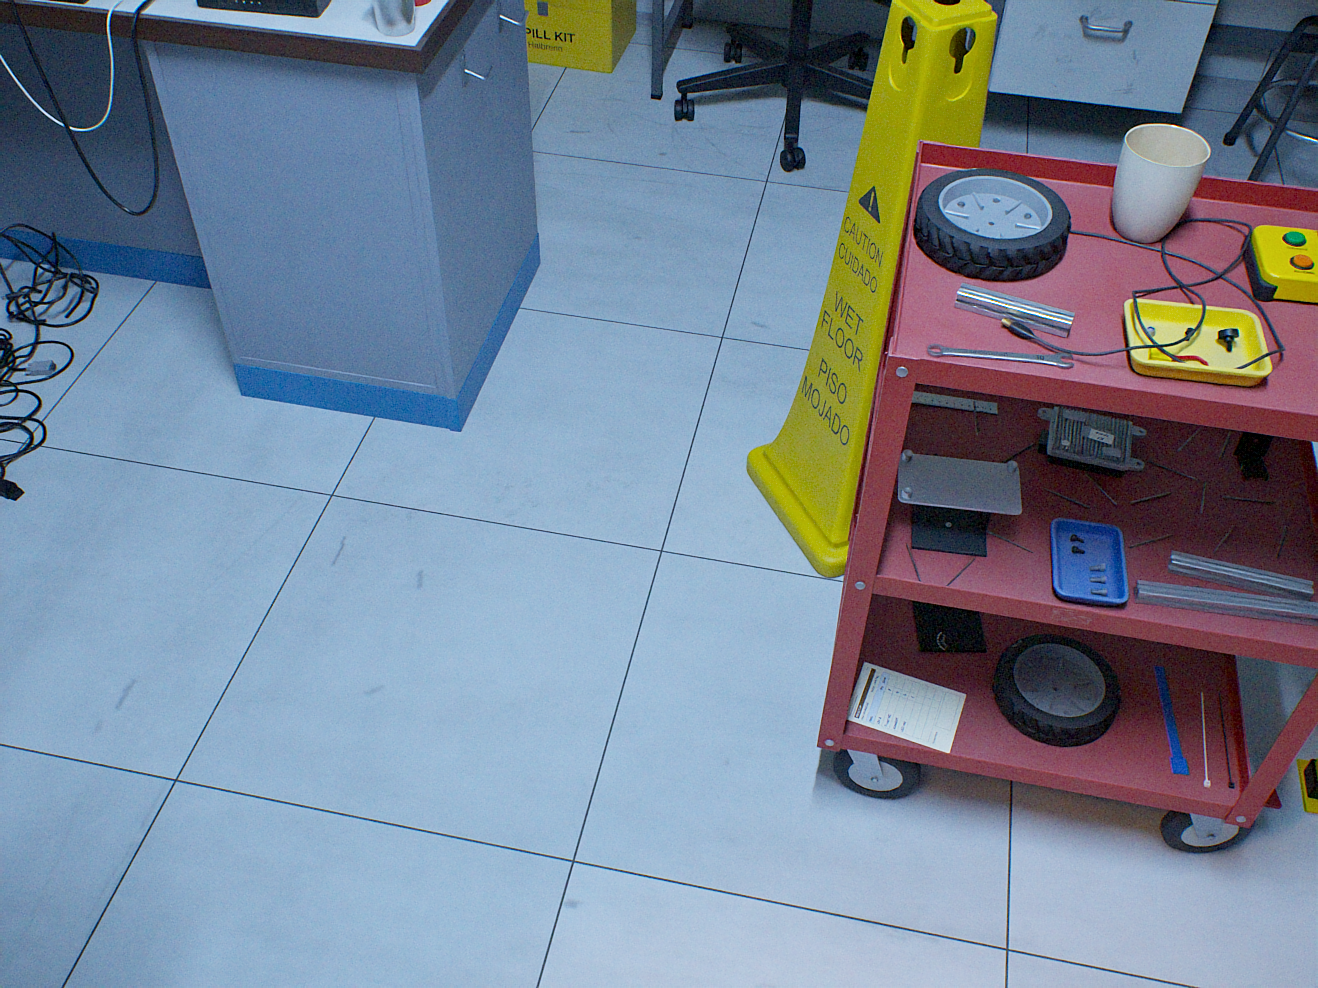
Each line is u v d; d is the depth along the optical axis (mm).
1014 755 1757
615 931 1751
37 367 2525
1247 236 1444
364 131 2023
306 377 2425
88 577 2172
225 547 2224
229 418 2453
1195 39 2844
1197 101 3363
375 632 2101
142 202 2608
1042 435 1697
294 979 1697
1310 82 3070
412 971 1707
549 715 1994
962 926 1764
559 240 2879
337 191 2115
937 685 1836
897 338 1344
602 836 1851
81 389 2504
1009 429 1733
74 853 1818
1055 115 3301
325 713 1990
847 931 1757
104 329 2633
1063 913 1780
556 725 1981
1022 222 1457
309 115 2024
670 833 1856
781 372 2574
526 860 1822
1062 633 1906
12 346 2559
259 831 1847
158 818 1859
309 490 2323
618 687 2033
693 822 1869
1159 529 1609
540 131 3204
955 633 1896
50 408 2464
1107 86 2958
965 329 1358
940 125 1739
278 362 2418
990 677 1848
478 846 1836
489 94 2285
